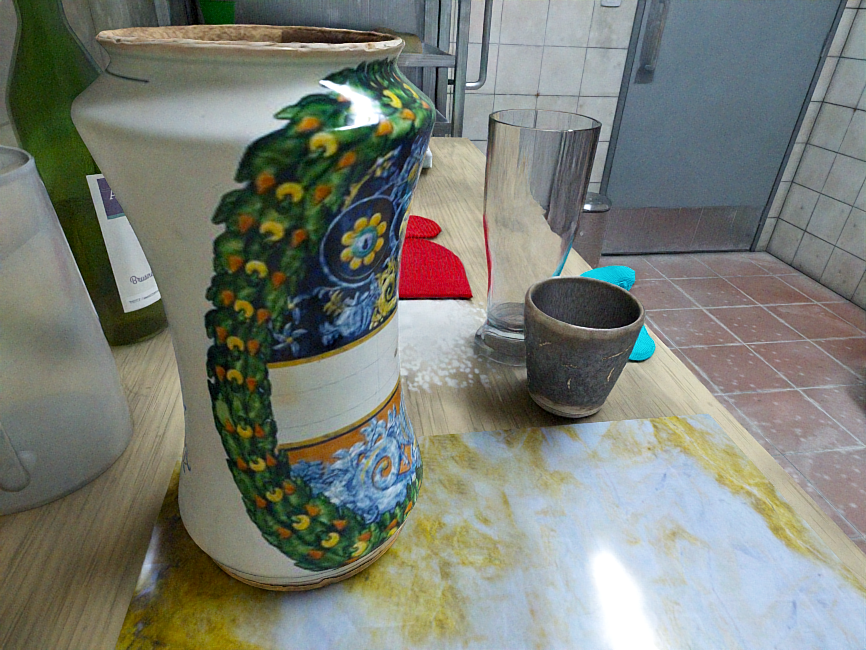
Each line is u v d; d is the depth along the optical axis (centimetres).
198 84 16.9
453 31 227.9
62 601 27.9
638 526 33.5
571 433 40.5
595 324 43.8
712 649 27.2
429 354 48.8
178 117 16.6
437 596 29.0
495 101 245.0
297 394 23.3
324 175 18.0
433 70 173.8
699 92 257.4
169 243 19.6
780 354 216.8
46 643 26.1
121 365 45.4
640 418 42.4
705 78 254.4
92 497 33.7
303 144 17.0
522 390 44.9
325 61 17.6
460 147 118.0
